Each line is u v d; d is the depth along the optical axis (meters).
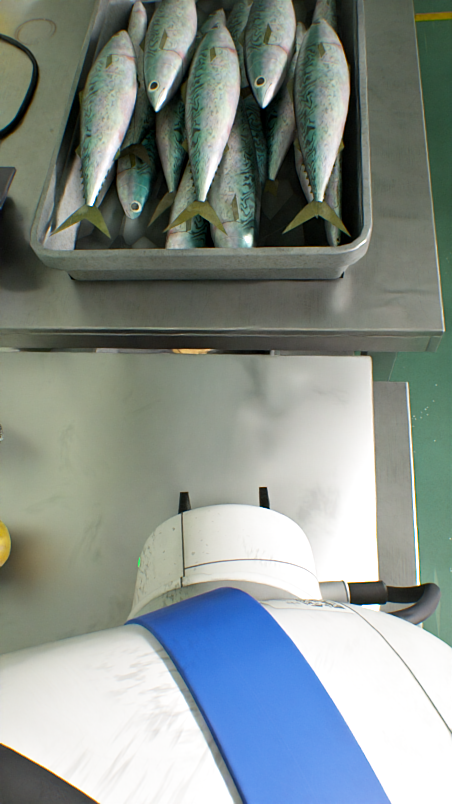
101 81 0.665
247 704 0.084
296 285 0.640
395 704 0.108
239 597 0.103
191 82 0.655
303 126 0.616
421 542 1.327
